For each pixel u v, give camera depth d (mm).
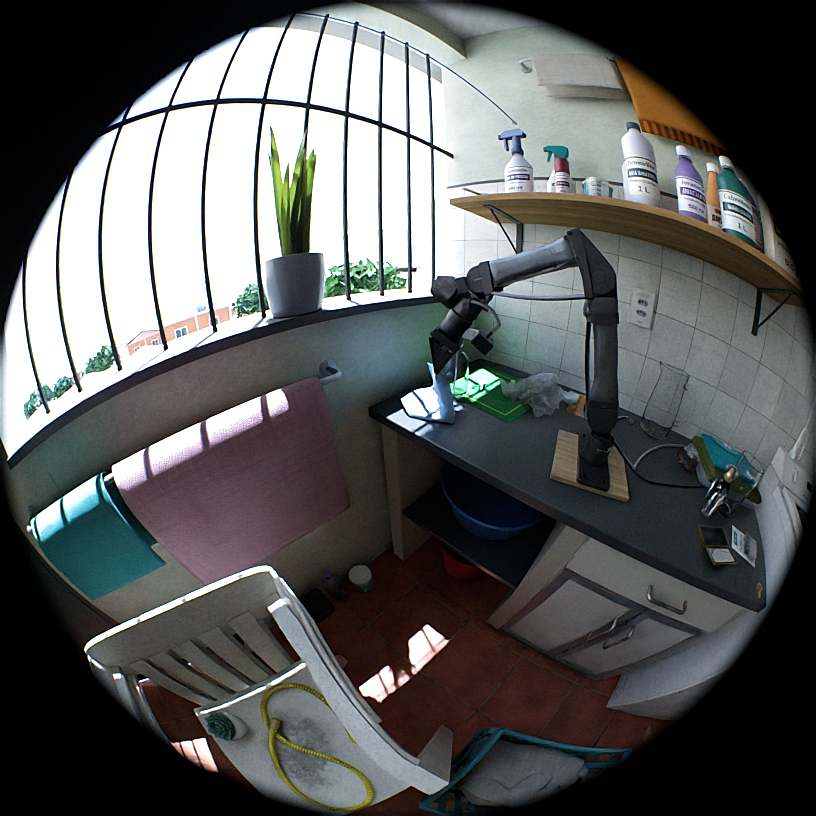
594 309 344
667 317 475
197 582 465
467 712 461
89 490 183
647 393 607
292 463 511
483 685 560
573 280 668
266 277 440
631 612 306
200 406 409
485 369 949
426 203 2289
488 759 213
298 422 491
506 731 263
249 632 323
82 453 203
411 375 856
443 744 230
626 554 294
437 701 518
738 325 271
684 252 337
